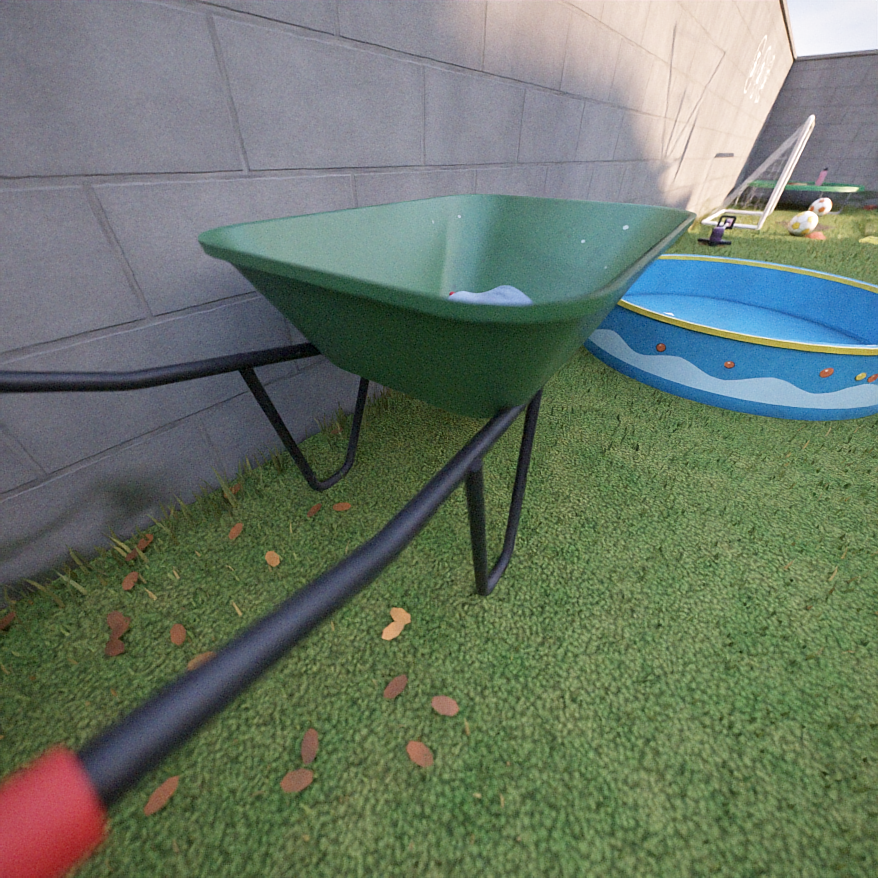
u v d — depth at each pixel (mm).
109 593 698
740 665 611
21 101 476
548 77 1278
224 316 768
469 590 710
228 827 459
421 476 956
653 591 712
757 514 867
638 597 694
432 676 593
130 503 769
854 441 1092
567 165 1613
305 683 584
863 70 5310
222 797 481
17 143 487
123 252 609
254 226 615
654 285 2016
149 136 579
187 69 583
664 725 546
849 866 439
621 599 699
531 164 1402
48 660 606
